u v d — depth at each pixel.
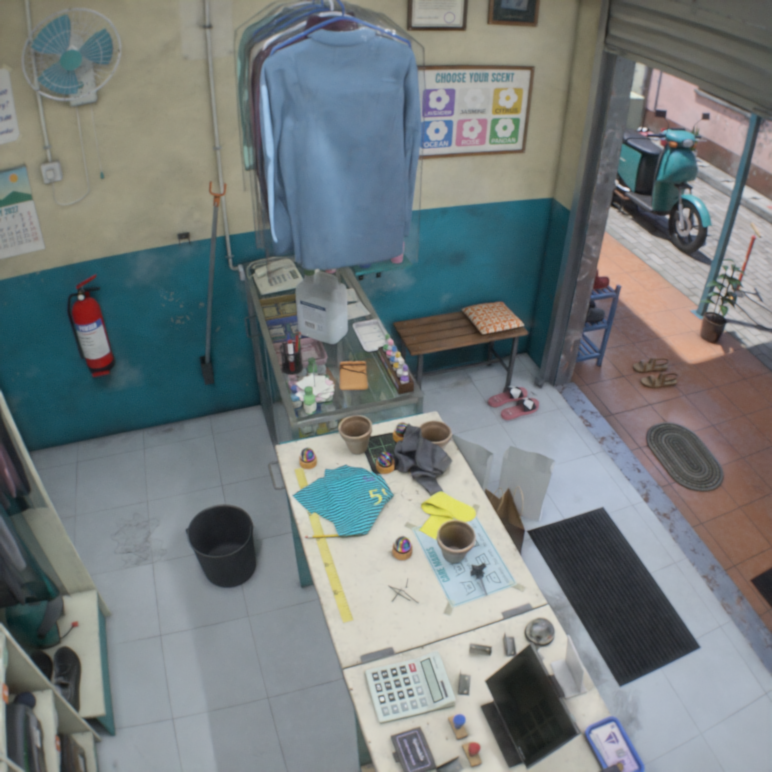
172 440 3.435
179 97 2.486
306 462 2.088
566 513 3.128
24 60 2.110
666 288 4.968
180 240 2.905
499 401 3.744
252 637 2.542
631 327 4.480
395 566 1.805
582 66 2.908
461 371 4.000
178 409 3.505
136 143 2.540
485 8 2.669
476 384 3.905
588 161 3.032
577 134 3.108
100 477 3.190
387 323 3.646
